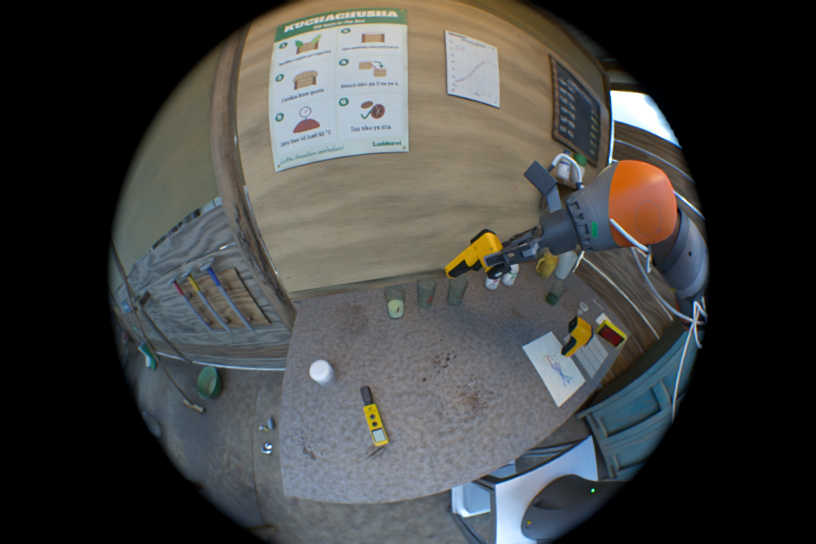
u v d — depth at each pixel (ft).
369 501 0.513
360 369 1.436
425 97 1.135
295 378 1.285
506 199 2.042
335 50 0.583
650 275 1.282
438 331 1.779
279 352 3.002
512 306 2.010
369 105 1.098
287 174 1.299
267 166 1.168
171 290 1.290
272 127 0.937
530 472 0.613
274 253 1.749
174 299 1.405
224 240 1.438
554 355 1.384
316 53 0.545
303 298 2.325
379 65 0.820
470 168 1.706
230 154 0.912
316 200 1.560
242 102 0.591
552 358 1.362
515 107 1.227
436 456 0.835
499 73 0.920
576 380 1.084
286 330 2.644
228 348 2.592
